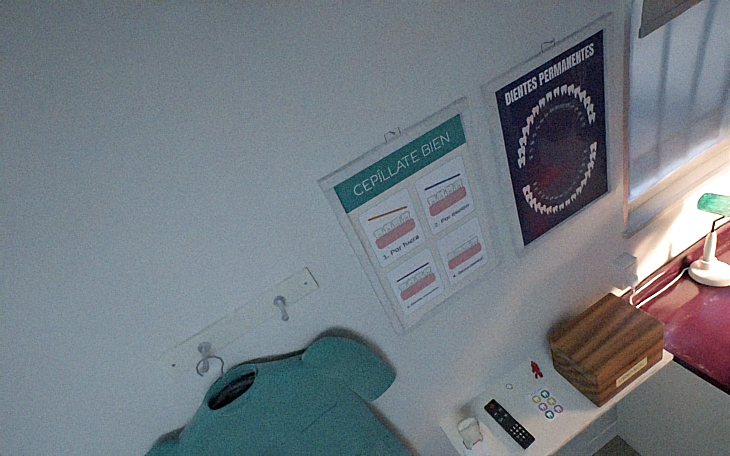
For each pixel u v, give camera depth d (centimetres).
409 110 81.6
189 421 89.9
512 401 129.9
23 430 75.7
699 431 144.1
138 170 65.6
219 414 80.5
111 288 71.3
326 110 74.4
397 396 117.6
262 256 80.9
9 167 59.1
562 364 125.1
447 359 120.6
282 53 67.5
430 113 83.9
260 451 89.8
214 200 72.5
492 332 124.7
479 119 89.8
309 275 85.9
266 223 78.4
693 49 118.7
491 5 79.9
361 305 97.5
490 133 91.9
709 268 145.5
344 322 97.4
